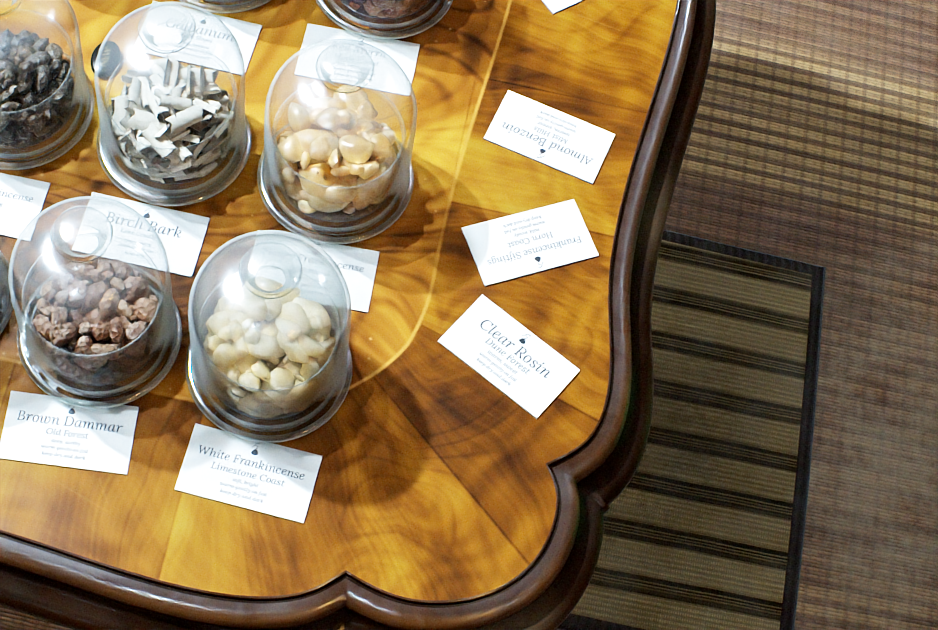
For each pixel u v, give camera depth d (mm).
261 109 1058
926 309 1953
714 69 2077
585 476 979
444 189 1047
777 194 2002
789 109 2063
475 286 1018
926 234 2003
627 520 1782
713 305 1916
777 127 2048
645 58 1113
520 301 1017
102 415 949
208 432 952
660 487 1804
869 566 1794
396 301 1007
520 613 941
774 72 2087
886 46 2131
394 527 941
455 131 1068
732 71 2079
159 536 921
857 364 1908
